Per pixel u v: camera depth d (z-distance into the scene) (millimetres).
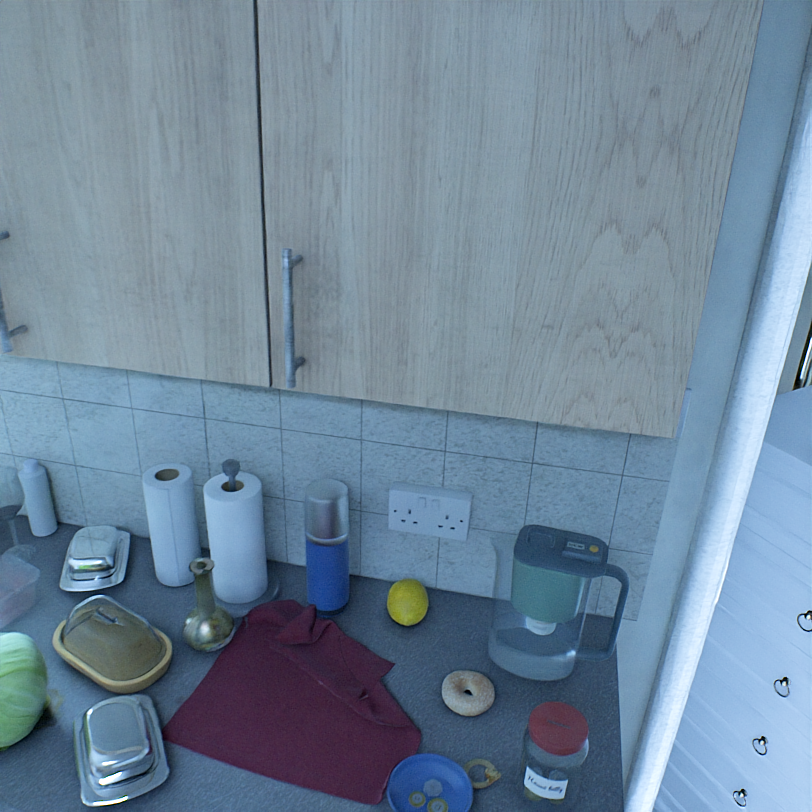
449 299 840
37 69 827
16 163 884
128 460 1454
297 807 994
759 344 1084
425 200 798
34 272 945
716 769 1696
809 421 1475
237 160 824
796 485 1367
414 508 1312
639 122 719
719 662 1629
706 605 1299
